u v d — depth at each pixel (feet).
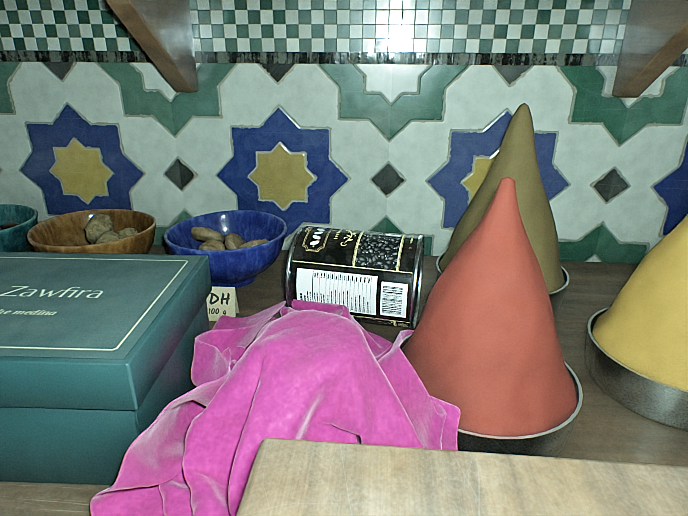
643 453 1.071
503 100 1.821
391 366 1.068
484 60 1.771
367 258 1.419
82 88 1.943
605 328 1.268
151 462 0.931
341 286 1.426
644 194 1.910
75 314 1.004
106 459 0.959
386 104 1.864
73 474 0.978
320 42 1.799
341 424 0.962
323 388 0.947
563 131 1.845
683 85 1.748
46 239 1.845
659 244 1.203
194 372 1.172
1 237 1.782
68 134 2.023
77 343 0.907
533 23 1.714
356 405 0.952
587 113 1.813
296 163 1.985
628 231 1.973
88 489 0.979
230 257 1.624
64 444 0.947
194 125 1.961
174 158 2.023
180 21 1.715
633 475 0.642
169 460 0.965
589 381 1.301
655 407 1.144
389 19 1.749
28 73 1.939
